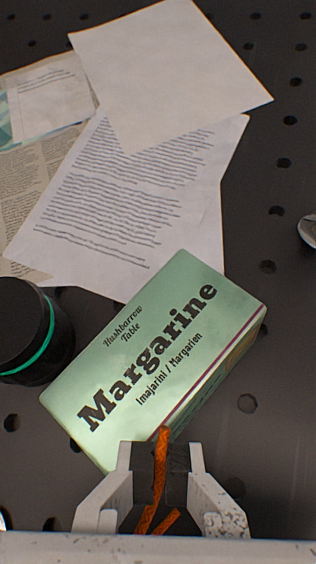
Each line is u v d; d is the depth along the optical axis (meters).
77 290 0.292
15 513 0.232
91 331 0.275
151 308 0.204
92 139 0.356
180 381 0.185
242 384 0.243
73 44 0.423
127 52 0.405
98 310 0.282
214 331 0.195
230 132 0.335
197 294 0.204
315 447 0.222
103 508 0.124
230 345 0.190
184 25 0.411
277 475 0.219
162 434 0.145
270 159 0.316
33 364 0.228
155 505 0.151
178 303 0.203
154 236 0.298
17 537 0.106
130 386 0.187
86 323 0.279
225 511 0.121
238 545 0.104
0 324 0.223
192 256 0.214
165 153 0.335
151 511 0.150
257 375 0.244
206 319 0.198
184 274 0.210
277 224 0.289
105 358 0.196
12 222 0.329
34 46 0.439
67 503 0.230
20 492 0.236
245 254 0.282
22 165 0.357
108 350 0.197
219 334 0.194
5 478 0.241
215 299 0.201
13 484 0.239
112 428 0.181
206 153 0.328
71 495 0.231
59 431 0.248
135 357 0.193
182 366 0.188
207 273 0.208
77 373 0.195
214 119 0.343
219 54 0.381
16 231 0.324
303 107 0.335
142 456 0.145
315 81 0.346
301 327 0.253
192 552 0.102
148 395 0.184
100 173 0.333
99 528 0.116
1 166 0.360
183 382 0.185
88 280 0.292
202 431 0.235
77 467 0.237
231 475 0.222
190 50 0.391
